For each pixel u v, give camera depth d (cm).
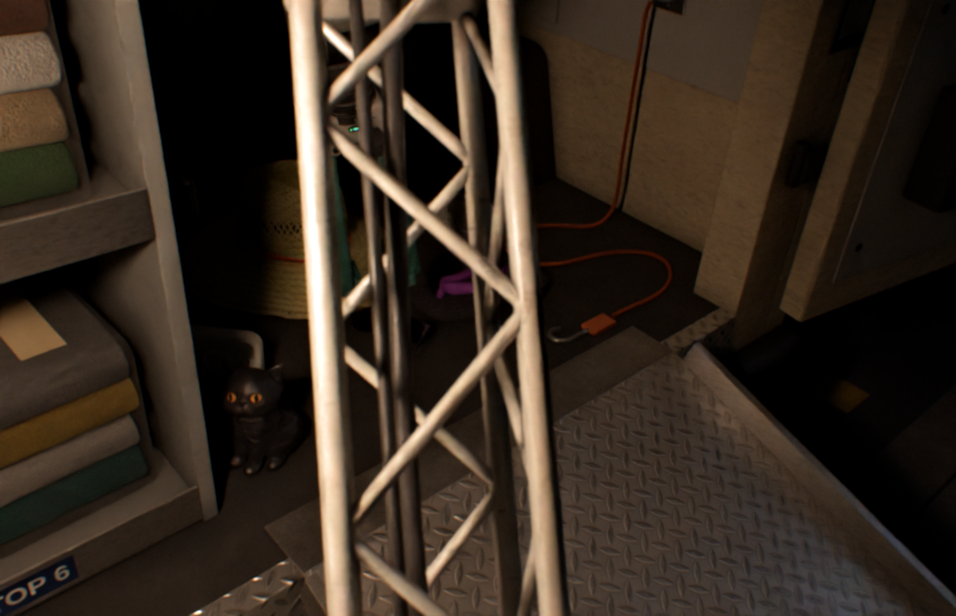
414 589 33.6
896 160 134.3
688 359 135.7
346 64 93.4
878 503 194.4
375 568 33.4
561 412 123.3
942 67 127.8
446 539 105.2
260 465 110.2
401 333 38.9
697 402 131.7
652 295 150.1
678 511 117.6
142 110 75.0
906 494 197.4
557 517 34.8
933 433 215.7
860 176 131.9
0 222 76.1
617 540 111.9
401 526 36.7
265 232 142.7
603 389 128.2
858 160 129.3
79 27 77.4
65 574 92.5
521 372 35.5
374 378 42.2
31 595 90.8
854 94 125.9
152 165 78.0
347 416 33.8
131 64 72.6
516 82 36.2
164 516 98.3
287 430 110.6
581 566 108.0
